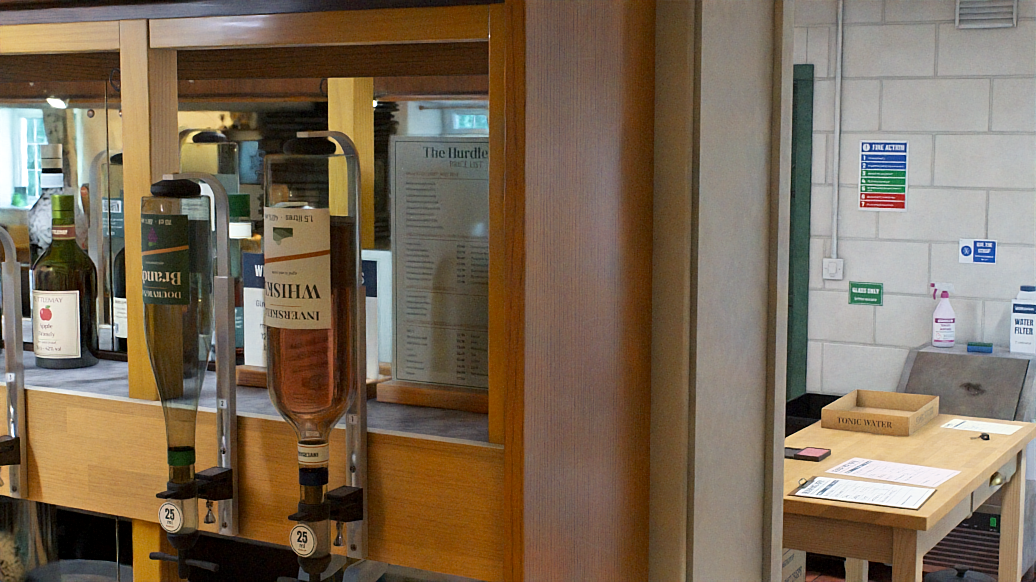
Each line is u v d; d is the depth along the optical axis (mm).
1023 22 6016
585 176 1575
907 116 6280
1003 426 4608
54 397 1859
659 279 1728
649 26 1688
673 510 1746
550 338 1528
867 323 6445
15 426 1880
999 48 6071
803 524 3750
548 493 1544
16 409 1876
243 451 1715
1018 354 5935
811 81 6455
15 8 1880
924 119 6246
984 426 4607
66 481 1862
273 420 1689
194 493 1650
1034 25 5996
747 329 1864
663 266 1724
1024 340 5922
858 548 3685
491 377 1559
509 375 1495
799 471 4006
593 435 1625
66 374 1997
